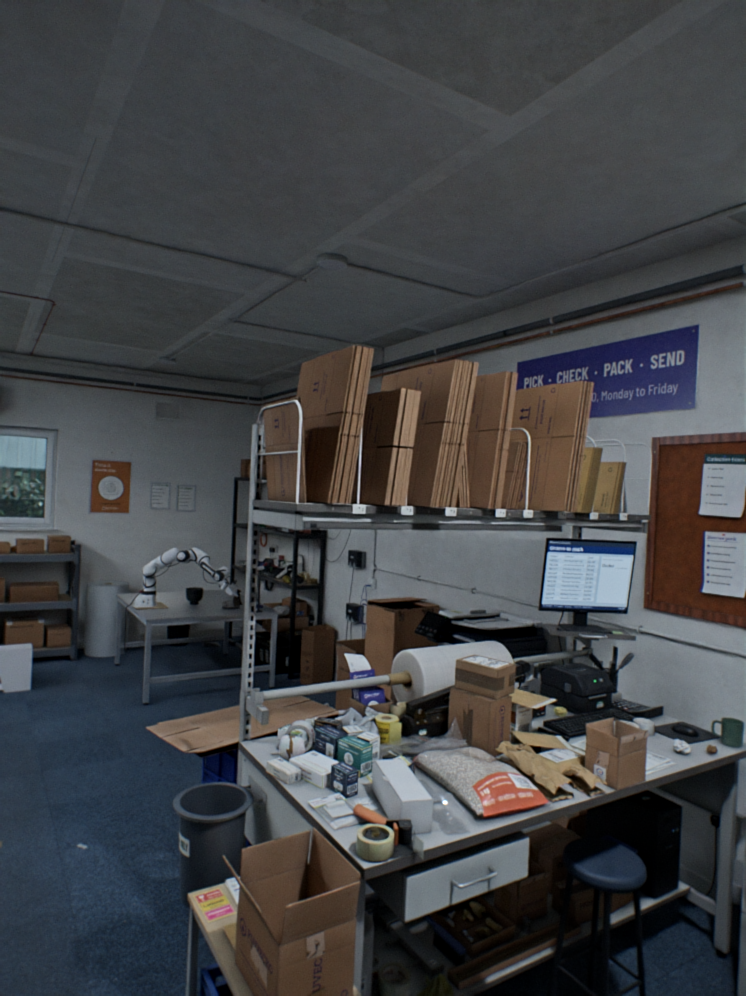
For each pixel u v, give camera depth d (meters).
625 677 3.497
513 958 2.269
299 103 2.152
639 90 2.006
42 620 6.535
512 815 1.956
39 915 2.741
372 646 4.802
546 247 3.281
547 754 2.353
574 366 3.852
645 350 3.443
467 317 4.622
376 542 5.707
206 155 2.518
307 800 1.993
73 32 1.859
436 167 2.531
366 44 1.855
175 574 7.653
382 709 2.609
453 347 4.753
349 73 1.987
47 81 2.094
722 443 3.071
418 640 4.713
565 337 3.934
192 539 7.745
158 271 3.919
